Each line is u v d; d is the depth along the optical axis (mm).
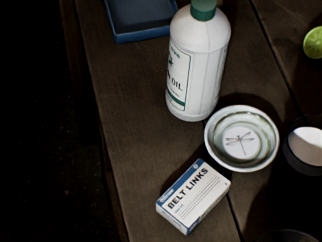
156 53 845
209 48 657
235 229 710
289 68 838
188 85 716
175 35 665
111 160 756
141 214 717
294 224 714
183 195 704
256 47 856
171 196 703
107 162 1354
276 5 901
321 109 803
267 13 892
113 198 1358
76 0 896
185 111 765
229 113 776
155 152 762
